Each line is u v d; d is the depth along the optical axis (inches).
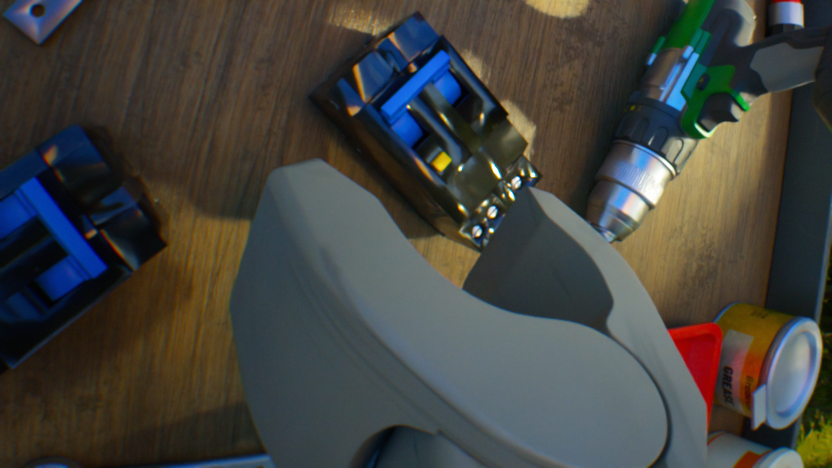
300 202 4.47
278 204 4.46
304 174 4.93
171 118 7.32
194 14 7.60
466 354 3.84
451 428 3.47
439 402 3.47
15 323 4.03
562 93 13.36
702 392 15.70
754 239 19.62
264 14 8.47
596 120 14.15
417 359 3.54
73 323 6.00
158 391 6.78
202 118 7.69
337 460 3.96
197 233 7.53
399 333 3.63
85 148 4.89
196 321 7.38
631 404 4.35
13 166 4.18
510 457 3.40
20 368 5.34
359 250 4.22
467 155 8.55
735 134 18.77
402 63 8.03
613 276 6.14
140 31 6.97
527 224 7.23
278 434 4.29
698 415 4.67
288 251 4.16
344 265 3.96
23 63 5.70
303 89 8.98
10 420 5.11
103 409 6.12
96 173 4.97
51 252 4.41
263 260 4.56
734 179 18.68
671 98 13.40
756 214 19.73
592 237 6.92
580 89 13.78
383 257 4.30
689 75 13.67
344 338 3.72
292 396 4.11
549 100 13.07
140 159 6.94
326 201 4.67
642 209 12.79
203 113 7.71
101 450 5.99
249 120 8.27
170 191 7.26
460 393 3.48
